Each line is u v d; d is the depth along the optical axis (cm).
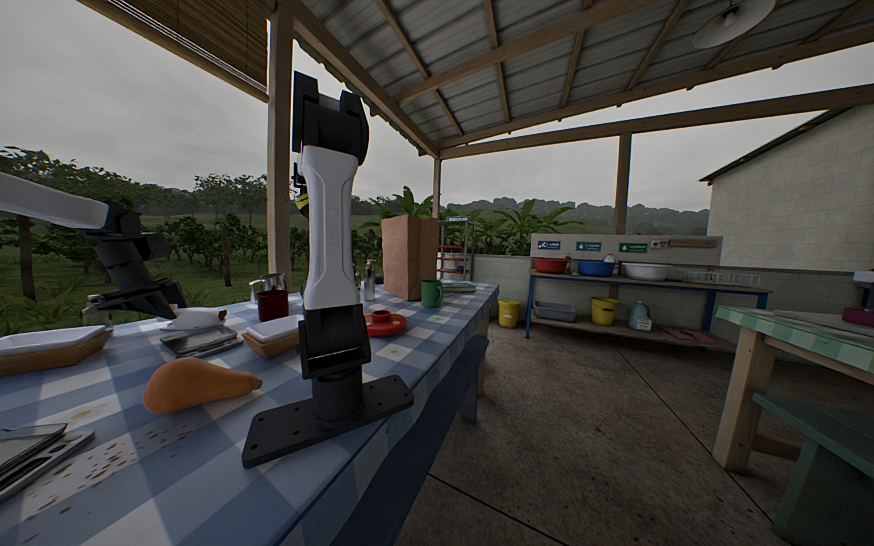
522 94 220.5
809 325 61.1
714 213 346.2
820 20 136.8
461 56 172.8
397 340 49.0
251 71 96.8
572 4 133.1
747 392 76.6
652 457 87.5
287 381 31.8
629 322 199.0
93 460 17.4
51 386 25.8
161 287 45.7
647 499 71.3
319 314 23.1
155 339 41.7
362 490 21.6
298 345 22.7
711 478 77.3
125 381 28.3
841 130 192.3
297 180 43.8
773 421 104.3
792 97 155.5
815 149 212.9
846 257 186.1
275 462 19.2
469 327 64.3
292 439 20.9
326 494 17.6
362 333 26.1
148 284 43.0
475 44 163.6
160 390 21.7
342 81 191.7
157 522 13.8
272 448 19.7
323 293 23.7
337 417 23.1
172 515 14.3
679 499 70.7
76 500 14.4
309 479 18.0
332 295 24.3
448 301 87.0
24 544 11.7
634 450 91.3
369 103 225.2
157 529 13.4
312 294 23.1
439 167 312.2
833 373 147.9
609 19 129.7
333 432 22.5
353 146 25.3
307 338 22.6
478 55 172.3
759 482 74.7
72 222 33.3
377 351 43.3
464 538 61.7
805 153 221.9
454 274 311.6
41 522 12.9
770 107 161.8
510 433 102.7
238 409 25.4
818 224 208.7
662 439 96.5
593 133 223.3
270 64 107.1
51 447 17.4
